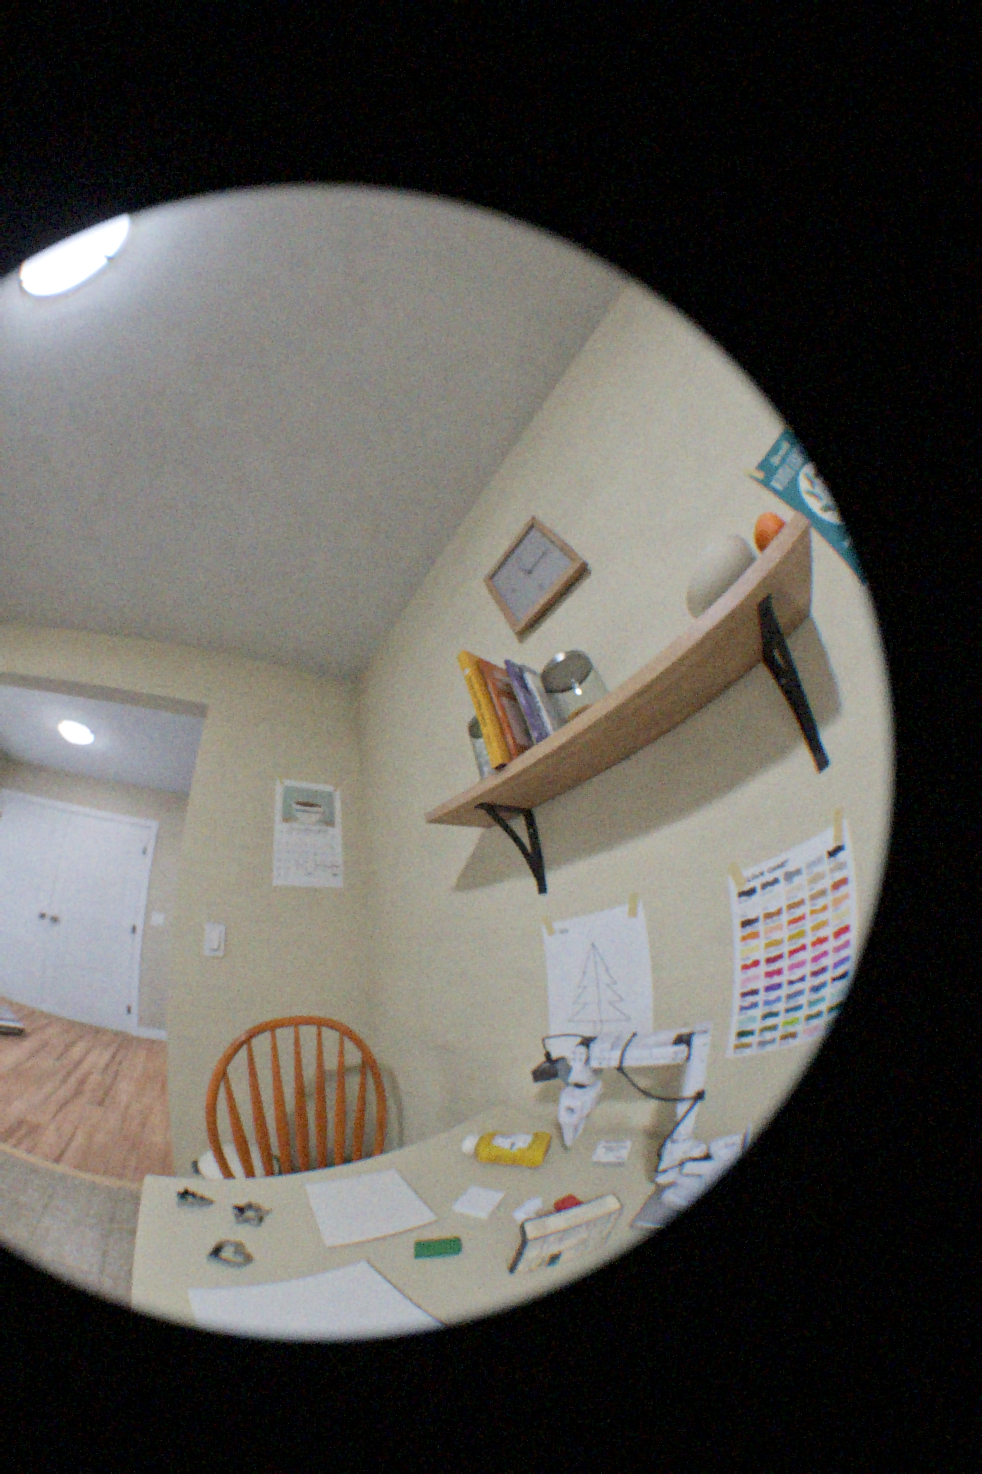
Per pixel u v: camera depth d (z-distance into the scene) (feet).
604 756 1.262
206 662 4.795
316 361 1.457
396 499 2.811
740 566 0.328
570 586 1.668
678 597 0.891
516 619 2.102
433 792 3.075
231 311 0.873
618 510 1.137
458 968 2.180
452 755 2.882
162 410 1.737
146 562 3.399
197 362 1.336
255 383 1.643
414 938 2.839
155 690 4.259
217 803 3.854
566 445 1.369
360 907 3.833
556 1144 0.579
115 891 8.038
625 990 0.911
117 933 7.492
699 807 0.819
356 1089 2.620
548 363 0.951
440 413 1.843
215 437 2.130
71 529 2.709
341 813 4.376
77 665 3.965
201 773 3.957
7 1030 3.326
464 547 2.929
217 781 3.985
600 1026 0.940
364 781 4.674
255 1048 2.622
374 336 1.175
